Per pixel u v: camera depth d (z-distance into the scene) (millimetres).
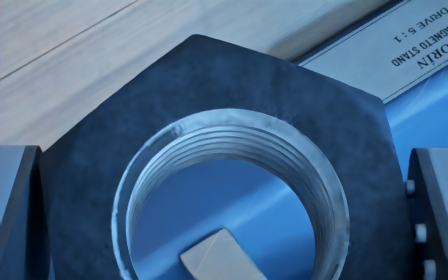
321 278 147
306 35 260
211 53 152
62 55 225
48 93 229
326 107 150
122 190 147
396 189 148
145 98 150
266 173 242
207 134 157
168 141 149
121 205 147
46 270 163
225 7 240
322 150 149
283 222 248
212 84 151
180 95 150
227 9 241
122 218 147
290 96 151
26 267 146
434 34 256
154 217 241
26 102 227
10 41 215
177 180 246
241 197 240
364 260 146
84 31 224
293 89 151
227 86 151
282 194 241
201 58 151
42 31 218
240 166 245
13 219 138
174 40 239
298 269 263
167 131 149
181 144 156
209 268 231
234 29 246
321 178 150
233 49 152
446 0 262
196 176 246
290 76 151
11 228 137
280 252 255
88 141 148
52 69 226
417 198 152
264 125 150
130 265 145
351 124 150
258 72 151
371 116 151
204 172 246
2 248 133
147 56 237
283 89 151
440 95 250
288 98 150
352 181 148
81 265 144
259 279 227
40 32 218
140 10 228
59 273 144
